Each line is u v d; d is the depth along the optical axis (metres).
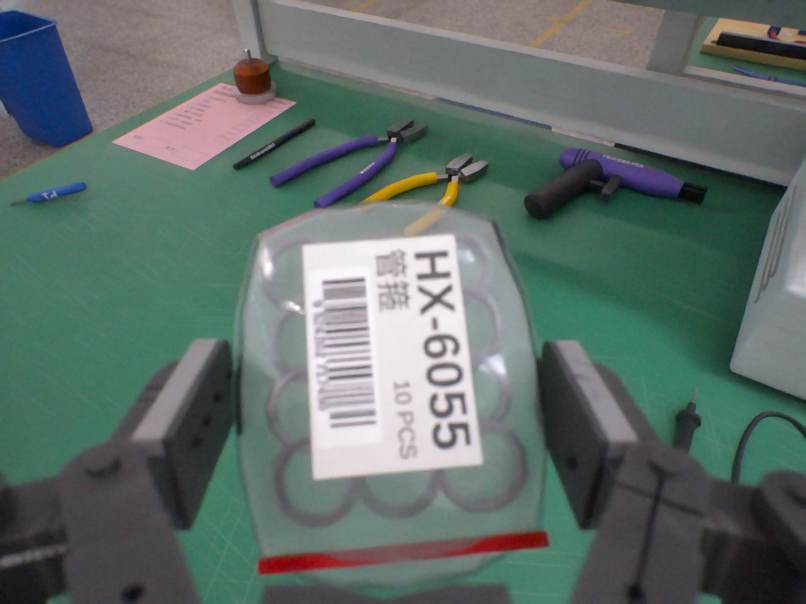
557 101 0.661
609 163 0.611
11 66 2.072
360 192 0.626
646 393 0.422
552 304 0.493
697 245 0.547
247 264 0.540
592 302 0.493
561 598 0.321
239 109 0.781
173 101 0.805
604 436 0.094
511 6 3.537
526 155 0.676
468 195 0.617
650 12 3.402
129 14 3.579
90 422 0.414
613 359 0.447
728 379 0.430
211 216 0.599
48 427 0.411
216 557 0.342
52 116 2.256
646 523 0.076
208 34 3.285
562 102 0.658
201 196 0.627
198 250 0.557
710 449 0.387
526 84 0.669
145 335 0.476
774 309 0.375
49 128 2.273
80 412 0.420
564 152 0.636
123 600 0.060
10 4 3.783
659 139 0.623
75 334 0.478
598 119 0.647
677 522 0.076
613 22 3.289
